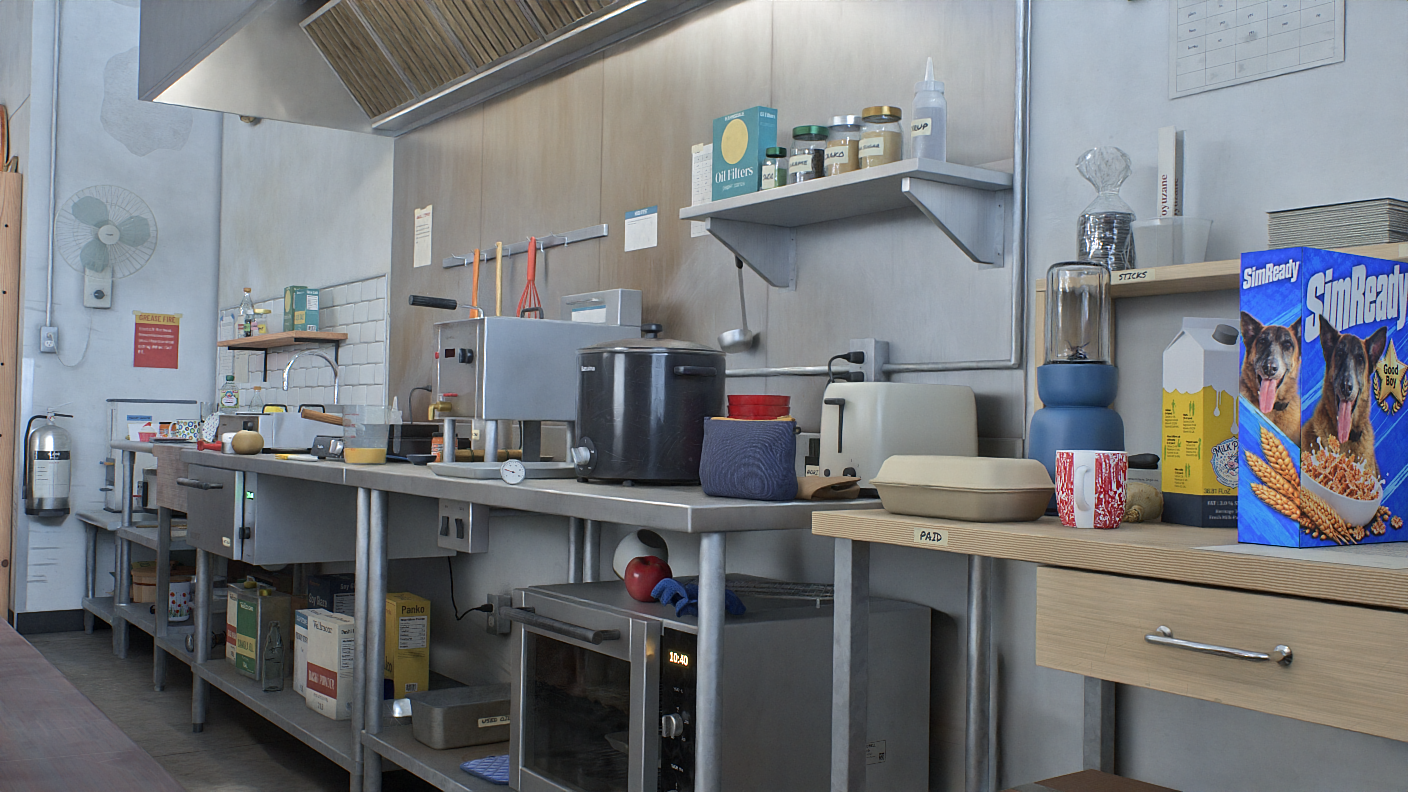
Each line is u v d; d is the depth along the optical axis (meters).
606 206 3.453
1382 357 1.446
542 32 3.536
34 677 0.489
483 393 2.862
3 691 0.464
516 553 3.829
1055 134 2.246
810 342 2.754
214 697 4.750
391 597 3.795
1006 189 2.325
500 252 3.849
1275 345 1.384
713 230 2.705
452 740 2.862
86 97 6.177
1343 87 1.834
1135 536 1.485
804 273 2.777
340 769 3.814
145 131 6.324
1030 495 1.674
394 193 4.656
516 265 3.867
